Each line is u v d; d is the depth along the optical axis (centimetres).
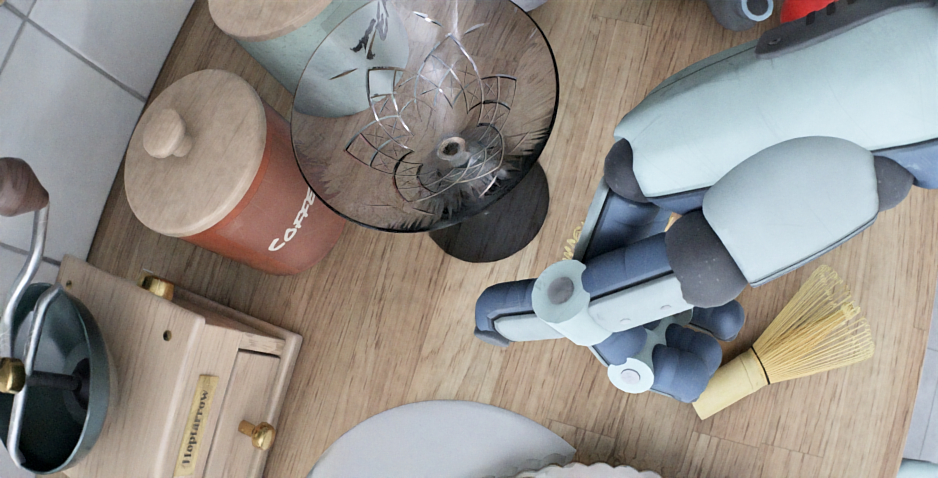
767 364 30.2
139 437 28.0
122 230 45.0
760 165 10.1
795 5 32.5
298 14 30.6
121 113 44.8
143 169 30.5
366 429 37.0
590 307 12.0
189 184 29.4
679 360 14.7
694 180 11.2
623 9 40.0
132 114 46.1
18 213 21.9
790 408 32.1
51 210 40.1
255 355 35.1
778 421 32.1
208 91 30.6
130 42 43.4
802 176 9.6
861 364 31.6
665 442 33.3
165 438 27.8
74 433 27.7
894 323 31.6
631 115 12.3
